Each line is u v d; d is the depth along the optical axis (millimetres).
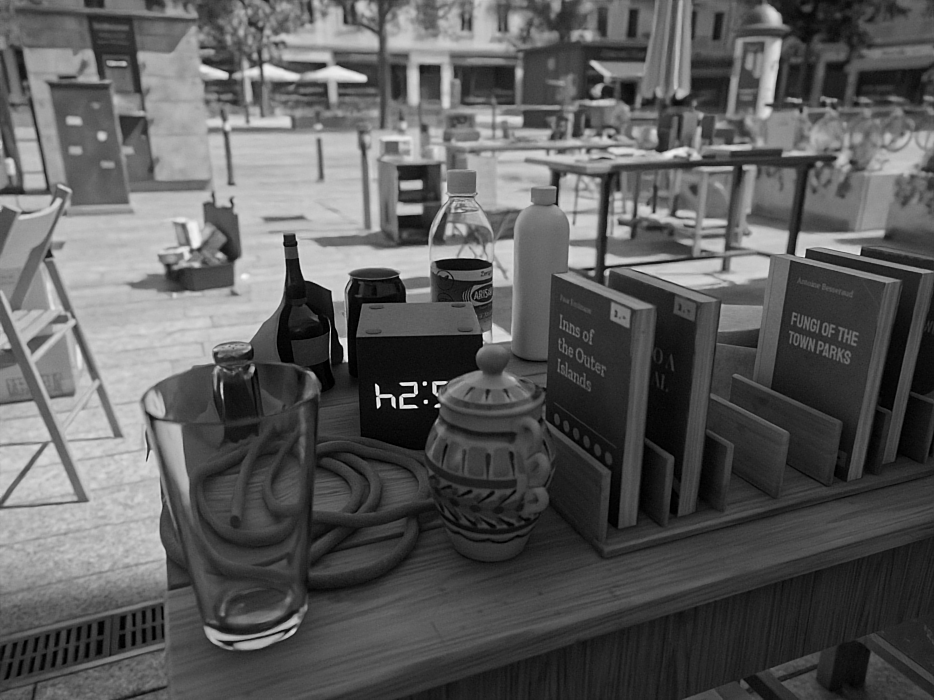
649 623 502
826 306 574
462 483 453
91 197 6894
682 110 8508
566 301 537
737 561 492
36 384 1903
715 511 536
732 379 650
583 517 511
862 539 523
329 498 567
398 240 5600
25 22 7664
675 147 4183
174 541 496
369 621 434
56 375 2697
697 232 5195
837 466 584
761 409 622
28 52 7746
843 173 6174
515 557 494
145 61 8133
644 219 5767
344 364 854
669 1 5875
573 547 506
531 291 834
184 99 8414
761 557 497
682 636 519
